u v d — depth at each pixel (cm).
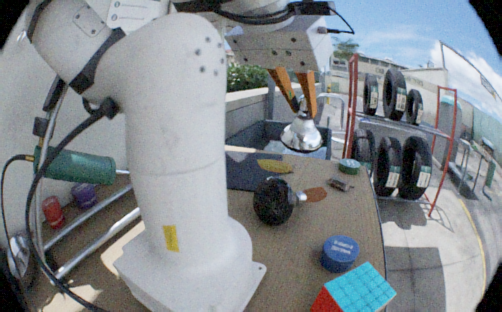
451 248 91.9
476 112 400.5
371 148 159.8
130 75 10.0
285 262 26.2
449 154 120.2
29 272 7.7
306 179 49.4
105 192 40.8
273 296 20.8
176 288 14.2
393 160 151.6
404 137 234.7
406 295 76.1
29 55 11.7
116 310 14.9
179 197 13.2
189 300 13.2
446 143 234.1
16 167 15.9
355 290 14.6
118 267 14.9
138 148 11.7
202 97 11.8
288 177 50.4
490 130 259.2
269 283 22.9
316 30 19.0
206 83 11.6
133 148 11.9
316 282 22.3
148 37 9.4
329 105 932.6
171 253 15.1
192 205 13.8
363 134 169.1
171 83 10.3
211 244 16.0
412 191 146.5
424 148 138.9
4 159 10.7
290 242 30.1
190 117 11.7
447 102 214.4
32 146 21.4
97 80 13.1
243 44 25.5
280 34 20.3
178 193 13.1
